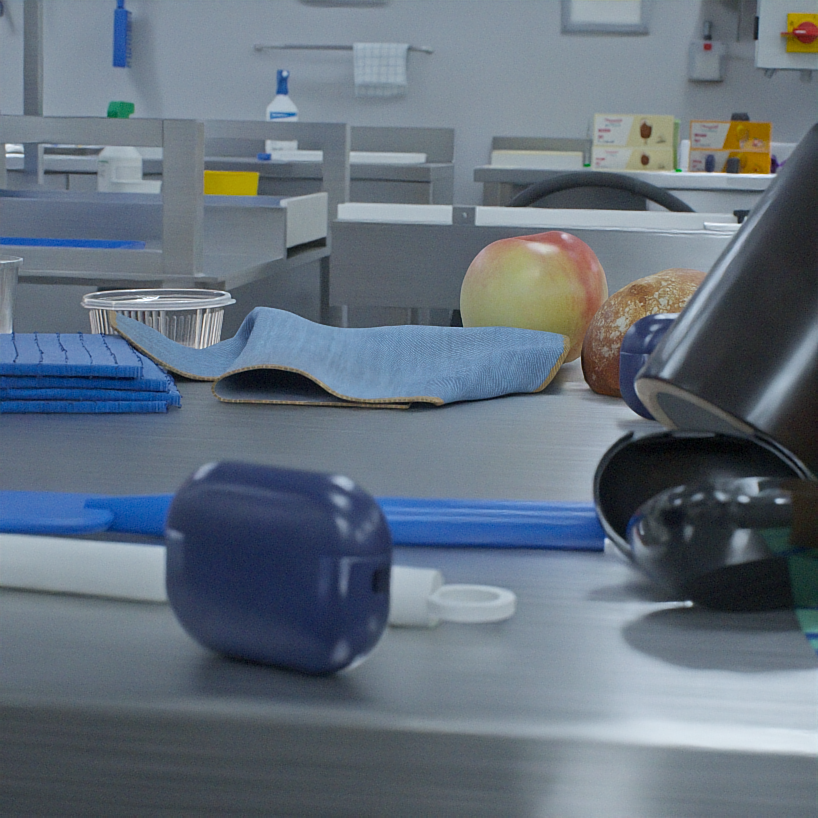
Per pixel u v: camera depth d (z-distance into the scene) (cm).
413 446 84.5
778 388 62.2
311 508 48.0
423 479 76.7
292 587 48.2
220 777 47.3
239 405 95.3
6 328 113.8
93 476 75.7
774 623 55.6
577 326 109.9
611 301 102.3
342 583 47.7
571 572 61.4
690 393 63.2
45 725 47.7
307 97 587.2
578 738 46.0
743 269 64.5
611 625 55.0
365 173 535.1
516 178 530.4
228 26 587.4
